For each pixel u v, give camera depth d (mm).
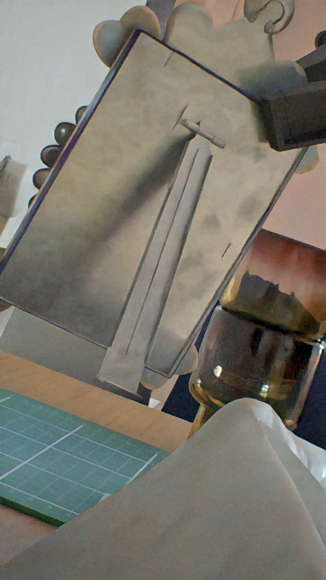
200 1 3009
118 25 511
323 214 2950
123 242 534
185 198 519
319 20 2930
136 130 519
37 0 1065
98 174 519
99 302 539
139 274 502
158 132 523
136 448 733
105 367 493
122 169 522
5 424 678
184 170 520
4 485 563
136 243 536
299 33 2939
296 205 2959
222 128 532
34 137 1221
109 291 539
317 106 537
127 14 510
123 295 542
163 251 511
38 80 1161
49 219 518
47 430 699
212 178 539
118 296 542
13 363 876
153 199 532
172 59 513
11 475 584
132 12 510
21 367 872
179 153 530
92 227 526
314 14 2931
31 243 518
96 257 532
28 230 516
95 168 518
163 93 518
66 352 1013
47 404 767
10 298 523
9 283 521
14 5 1010
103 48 510
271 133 534
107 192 523
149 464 704
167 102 520
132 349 501
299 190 2956
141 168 525
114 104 511
